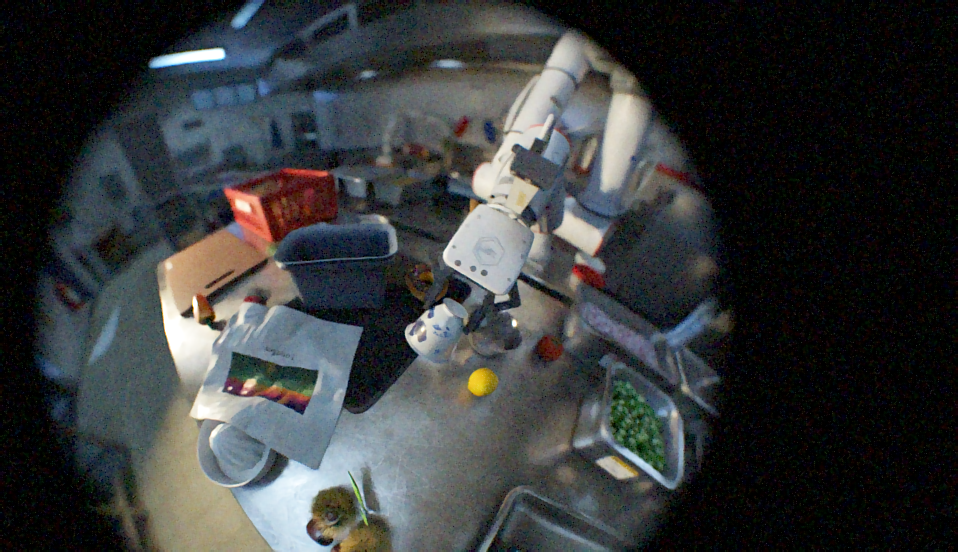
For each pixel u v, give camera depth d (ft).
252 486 0.727
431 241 2.102
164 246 8.988
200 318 1.252
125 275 7.271
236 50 5.788
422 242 2.083
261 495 0.707
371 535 0.551
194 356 1.174
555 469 0.744
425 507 0.705
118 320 5.105
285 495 0.720
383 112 8.459
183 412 3.362
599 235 1.198
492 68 4.398
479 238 0.815
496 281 0.807
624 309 1.031
